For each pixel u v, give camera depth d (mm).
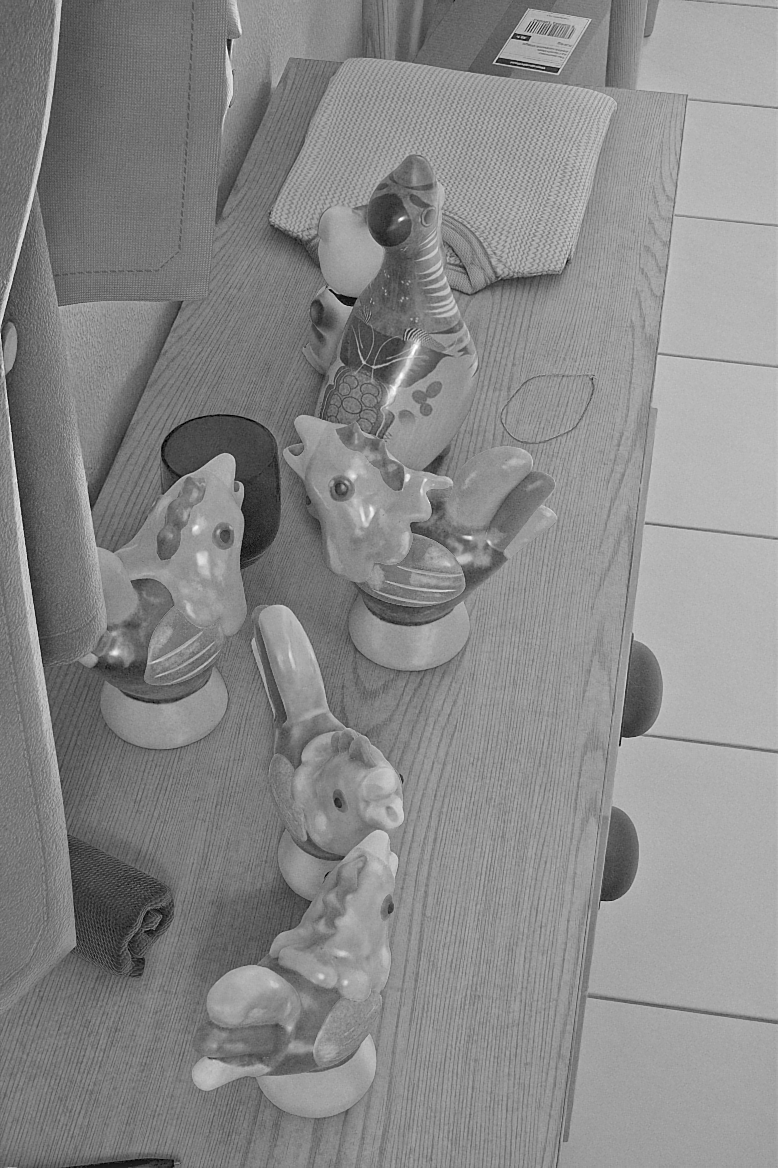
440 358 1386
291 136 1822
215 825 1215
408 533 1244
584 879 1188
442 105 1761
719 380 2305
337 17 2258
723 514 2129
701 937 1714
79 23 811
